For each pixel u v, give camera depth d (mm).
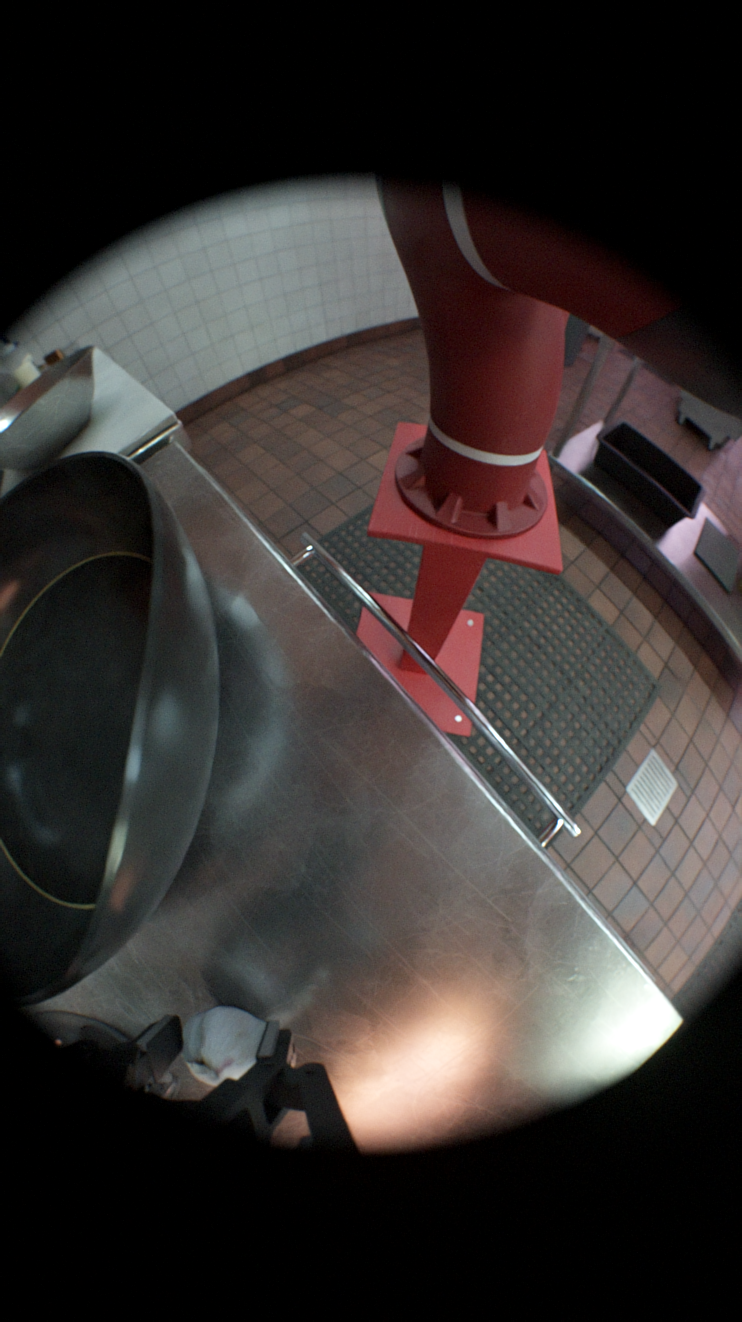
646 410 1676
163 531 106
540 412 216
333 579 1237
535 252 60
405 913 133
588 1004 102
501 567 1213
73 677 179
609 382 1808
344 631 181
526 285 84
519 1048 98
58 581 210
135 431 260
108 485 160
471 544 338
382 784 154
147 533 188
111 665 180
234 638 184
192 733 109
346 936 131
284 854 146
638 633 1096
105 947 67
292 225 913
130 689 173
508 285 95
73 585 206
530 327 148
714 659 1029
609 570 1199
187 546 132
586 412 1606
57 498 165
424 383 1710
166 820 92
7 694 180
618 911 777
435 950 126
